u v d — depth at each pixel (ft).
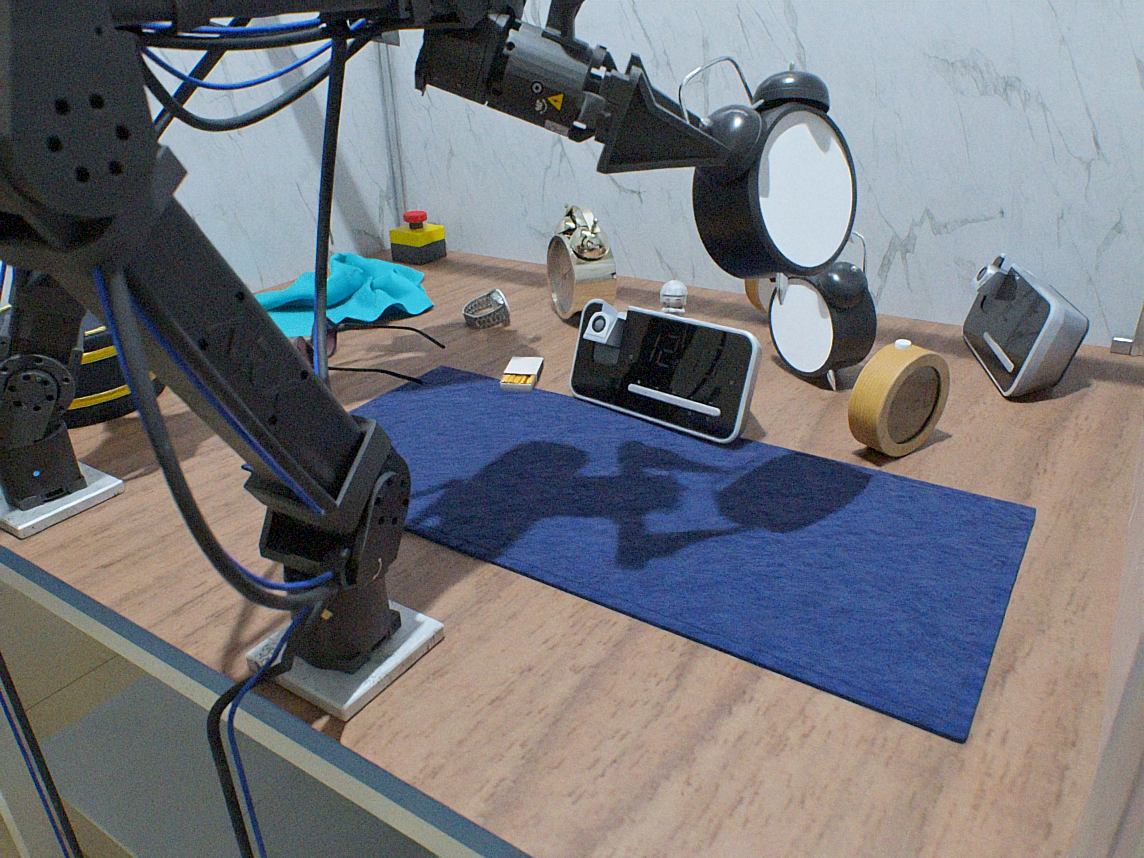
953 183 3.378
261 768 3.711
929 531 2.177
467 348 3.521
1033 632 1.839
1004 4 3.066
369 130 4.762
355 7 1.435
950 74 3.242
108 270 1.072
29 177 0.961
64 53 0.970
